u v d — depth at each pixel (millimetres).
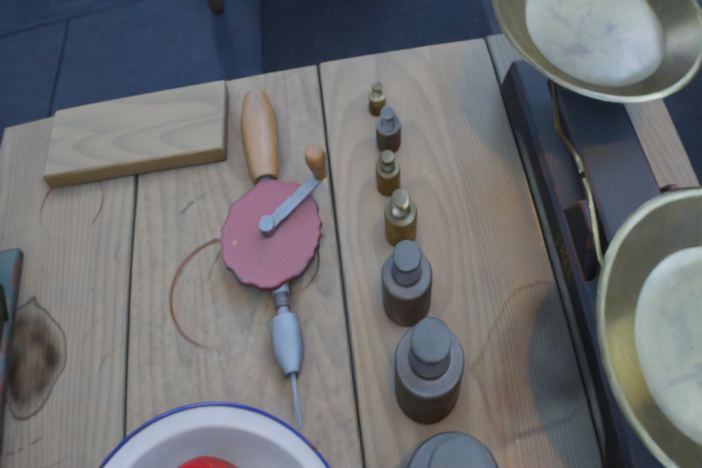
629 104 631
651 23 496
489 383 502
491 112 634
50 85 1772
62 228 596
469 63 667
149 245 581
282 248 540
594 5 508
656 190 478
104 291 560
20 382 520
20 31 1912
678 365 359
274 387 511
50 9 1945
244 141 599
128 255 578
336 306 542
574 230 493
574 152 436
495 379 504
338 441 487
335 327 533
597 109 523
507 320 527
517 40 467
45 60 1827
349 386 508
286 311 523
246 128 599
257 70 1736
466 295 540
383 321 533
